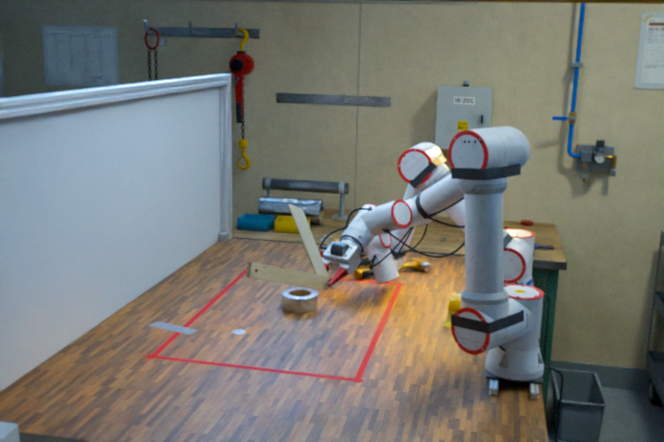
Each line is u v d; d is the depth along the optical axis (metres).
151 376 2.012
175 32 4.087
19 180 1.925
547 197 3.888
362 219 2.198
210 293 2.667
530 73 3.774
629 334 3.957
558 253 3.342
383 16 3.856
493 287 1.860
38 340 2.057
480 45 3.792
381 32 3.875
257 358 2.138
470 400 1.917
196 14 4.047
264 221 3.586
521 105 3.816
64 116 2.102
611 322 3.962
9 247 1.905
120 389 1.935
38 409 1.825
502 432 1.764
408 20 3.835
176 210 2.884
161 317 2.431
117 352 2.158
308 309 2.497
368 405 1.879
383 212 2.131
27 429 1.732
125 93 2.366
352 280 2.844
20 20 4.254
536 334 1.980
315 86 4.003
